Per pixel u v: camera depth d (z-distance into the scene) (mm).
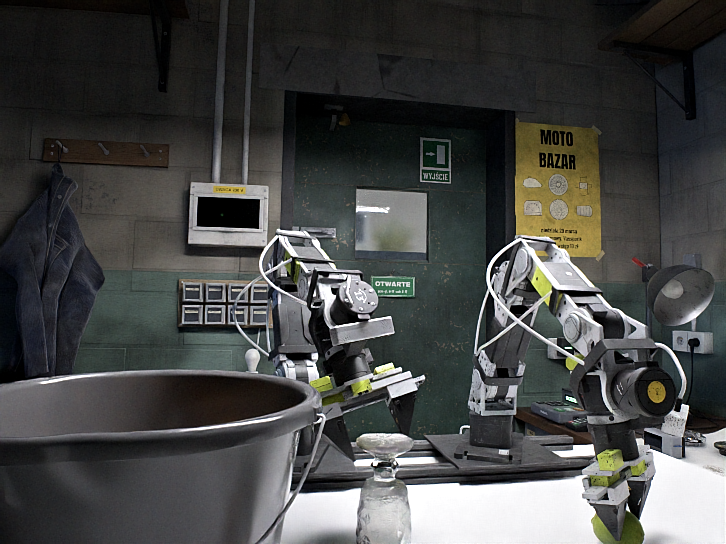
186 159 1956
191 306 1874
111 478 349
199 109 1975
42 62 1882
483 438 1018
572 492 890
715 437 1611
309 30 2069
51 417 555
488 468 931
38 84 1875
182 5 1864
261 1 2041
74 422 578
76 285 1779
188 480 371
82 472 341
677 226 2196
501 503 840
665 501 842
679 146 2190
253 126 2007
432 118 2299
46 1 1823
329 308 755
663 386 602
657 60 2201
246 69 1997
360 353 760
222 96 1964
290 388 583
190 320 1869
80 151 1872
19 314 1679
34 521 350
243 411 631
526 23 2242
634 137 2305
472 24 2196
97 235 1885
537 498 862
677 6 1787
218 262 1955
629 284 2255
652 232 2292
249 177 1993
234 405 638
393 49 2125
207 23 2000
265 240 1905
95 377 607
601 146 2271
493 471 955
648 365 606
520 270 865
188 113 1967
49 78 1883
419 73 2134
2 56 1859
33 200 1851
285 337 974
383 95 2101
